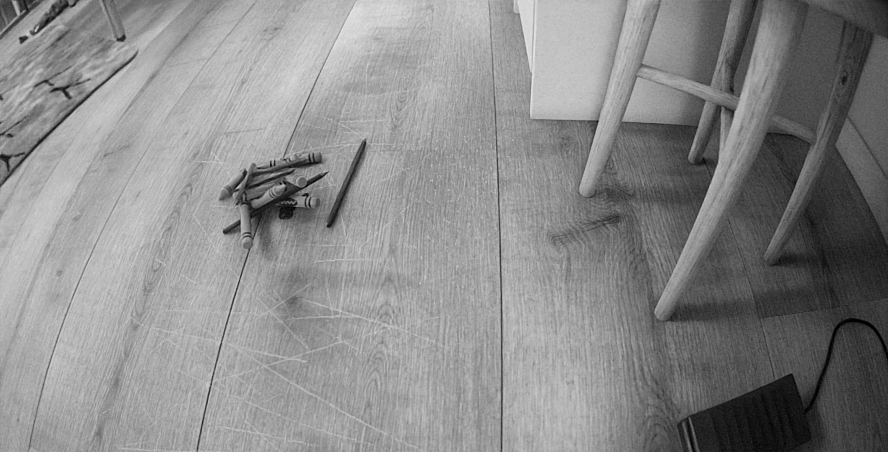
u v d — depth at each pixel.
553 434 0.418
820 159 0.376
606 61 0.624
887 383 0.367
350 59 0.870
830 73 0.563
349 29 0.958
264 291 0.543
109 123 0.839
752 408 0.362
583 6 0.561
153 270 0.570
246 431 0.429
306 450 0.417
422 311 0.517
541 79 0.658
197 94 0.854
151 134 0.783
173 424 0.428
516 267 0.546
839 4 0.177
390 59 0.857
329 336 0.502
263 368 0.477
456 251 0.566
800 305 0.471
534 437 0.418
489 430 0.426
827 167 0.624
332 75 0.837
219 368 0.477
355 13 1.012
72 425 0.410
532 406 0.439
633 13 0.395
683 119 0.688
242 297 0.538
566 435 0.416
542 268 0.543
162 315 0.523
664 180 0.621
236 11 1.128
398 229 0.593
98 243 0.610
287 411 0.445
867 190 0.562
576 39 0.602
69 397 0.435
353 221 0.606
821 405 0.380
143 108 0.854
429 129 0.714
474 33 0.905
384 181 0.648
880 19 0.167
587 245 0.559
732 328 0.467
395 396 0.454
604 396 0.438
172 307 0.531
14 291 0.550
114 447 0.400
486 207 0.607
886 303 0.442
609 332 0.484
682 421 0.394
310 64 0.873
